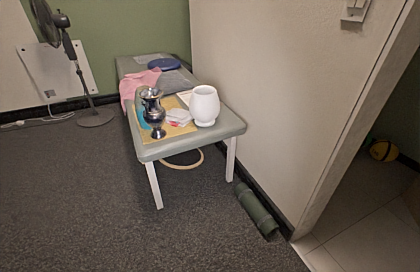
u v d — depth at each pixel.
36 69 2.032
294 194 1.050
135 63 2.069
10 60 1.948
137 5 2.156
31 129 2.101
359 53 0.606
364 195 1.452
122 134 2.039
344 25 0.625
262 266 1.078
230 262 1.093
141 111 1.029
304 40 0.768
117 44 2.268
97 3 2.003
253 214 1.247
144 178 1.572
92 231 1.226
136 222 1.276
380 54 0.561
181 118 1.156
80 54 2.126
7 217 1.298
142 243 1.171
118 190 1.476
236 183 1.539
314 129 0.830
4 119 2.156
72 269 1.061
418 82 1.508
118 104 2.558
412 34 0.547
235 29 1.167
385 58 0.553
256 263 1.089
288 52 0.853
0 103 2.092
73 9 1.950
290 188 1.068
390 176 1.601
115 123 2.202
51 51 2.008
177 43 2.553
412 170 1.655
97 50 2.214
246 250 1.144
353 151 0.822
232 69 1.311
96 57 2.246
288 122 0.960
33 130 2.087
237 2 1.086
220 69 1.466
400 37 0.530
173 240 1.186
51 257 1.108
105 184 1.520
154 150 0.977
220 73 1.482
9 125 2.159
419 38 0.574
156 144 1.006
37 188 1.486
